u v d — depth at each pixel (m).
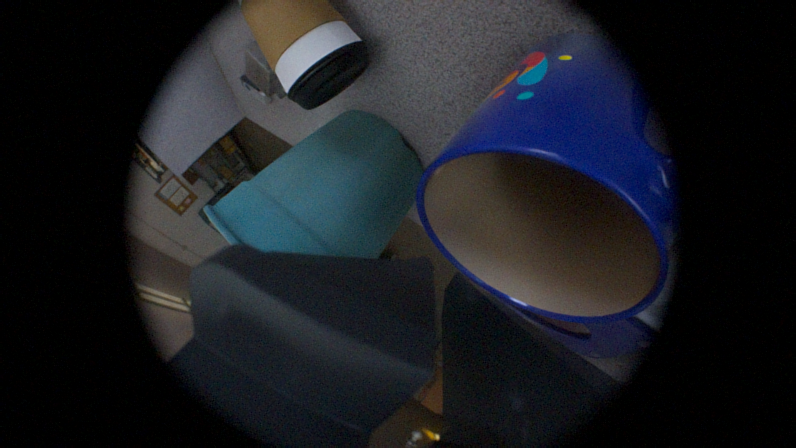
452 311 0.087
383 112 0.212
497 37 0.110
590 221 0.105
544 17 0.088
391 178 0.209
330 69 0.134
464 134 0.062
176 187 4.102
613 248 0.084
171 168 0.349
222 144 4.323
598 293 0.078
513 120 0.052
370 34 0.152
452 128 0.182
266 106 0.343
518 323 0.055
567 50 0.070
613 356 0.152
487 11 0.101
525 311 0.198
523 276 0.107
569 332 0.178
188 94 0.310
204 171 4.587
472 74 0.137
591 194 0.115
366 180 0.194
